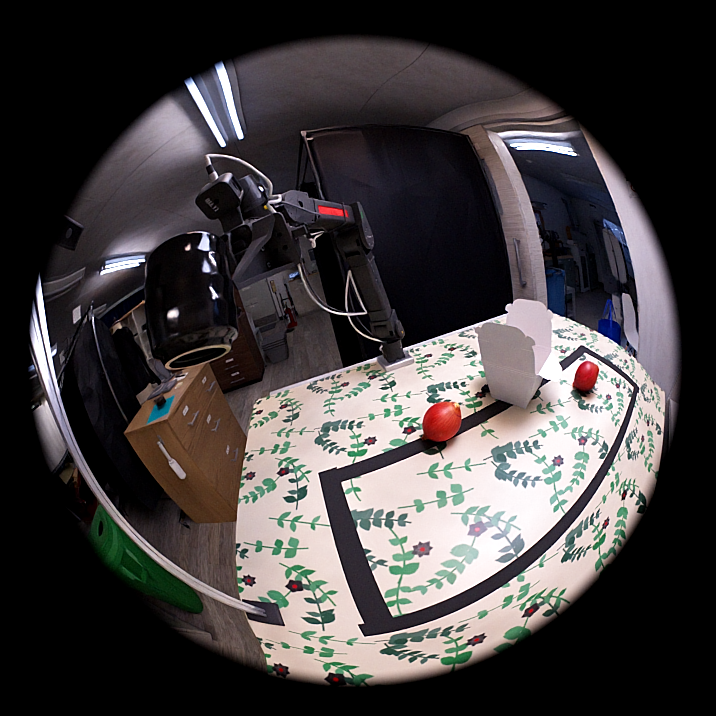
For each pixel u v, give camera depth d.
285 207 0.308
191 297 0.131
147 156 0.337
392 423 0.542
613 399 0.308
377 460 0.454
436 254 1.300
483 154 1.095
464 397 0.551
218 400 1.675
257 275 0.209
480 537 0.249
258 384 3.179
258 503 0.404
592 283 3.187
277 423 0.647
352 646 0.090
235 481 1.432
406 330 1.426
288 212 0.315
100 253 1.023
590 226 2.795
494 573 0.178
